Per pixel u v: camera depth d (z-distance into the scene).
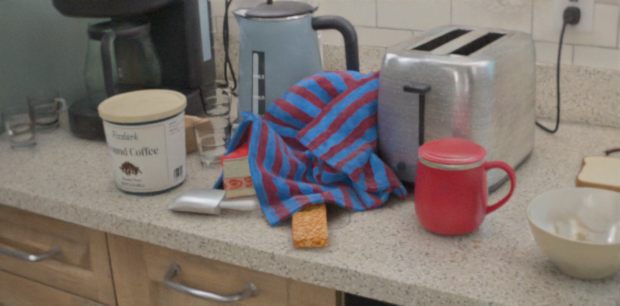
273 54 1.249
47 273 1.255
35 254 1.267
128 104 1.150
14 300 1.333
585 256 0.830
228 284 1.058
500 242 0.966
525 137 1.170
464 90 1.028
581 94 1.344
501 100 1.063
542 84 1.373
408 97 1.073
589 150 1.241
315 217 1.021
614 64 1.310
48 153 1.331
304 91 1.223
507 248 0.950
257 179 1.067
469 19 1.412
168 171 1.143
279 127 1.243
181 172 1.168
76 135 1.392
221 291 1.070
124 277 1.161
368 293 0.919
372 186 1.082
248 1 1.624
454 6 1.417
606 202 0.938
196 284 1.089
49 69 1.539
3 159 1.313
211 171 1.224
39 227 1.225
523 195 1.092
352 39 1.259
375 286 0.911
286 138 1.236
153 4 1.307
